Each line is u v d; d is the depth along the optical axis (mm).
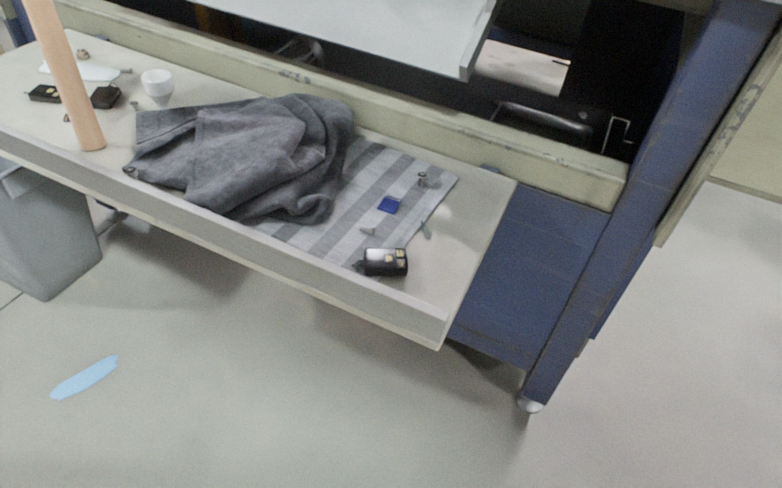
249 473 1007
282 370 1171
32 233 1123
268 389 1135
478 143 777
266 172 622
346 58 1848
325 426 1085
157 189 611
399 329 548
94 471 988
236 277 1354
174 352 1183
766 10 524
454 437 1090
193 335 1219
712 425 1155
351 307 563
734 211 1716
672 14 1468
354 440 1069
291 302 1310
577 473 1055
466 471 1041
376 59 1861
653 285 1448
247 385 1138
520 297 935
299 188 644
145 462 1007
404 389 1160
